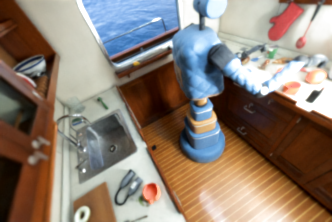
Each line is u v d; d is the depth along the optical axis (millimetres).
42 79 816
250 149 1704
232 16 1597
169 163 1827
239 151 1719
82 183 950
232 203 1404
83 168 1014
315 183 1156
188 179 1646
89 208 814
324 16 993
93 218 775
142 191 826
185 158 1820
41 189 406
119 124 1452
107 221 749
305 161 1142
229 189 1487
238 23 1575
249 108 1403
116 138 1363
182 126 2164
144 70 1727
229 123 1841
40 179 420
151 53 1630
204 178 1613
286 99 990
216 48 758
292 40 1220
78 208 829
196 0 800
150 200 737
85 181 953
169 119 2318
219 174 1604
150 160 944
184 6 1485
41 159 465
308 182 1224
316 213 1223
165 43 1655
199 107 1311
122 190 857
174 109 2407
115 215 777
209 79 913
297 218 1230
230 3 1545
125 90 1765
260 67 1274
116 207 802
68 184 954
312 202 1274
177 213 717
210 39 781
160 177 855
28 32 1071
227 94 1593
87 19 1198
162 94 2082
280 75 832
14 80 537
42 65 1022
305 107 933
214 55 747
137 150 1016
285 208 1290
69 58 1310
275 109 1150
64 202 843
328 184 1069
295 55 1240
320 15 1007
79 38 1253
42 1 1027
